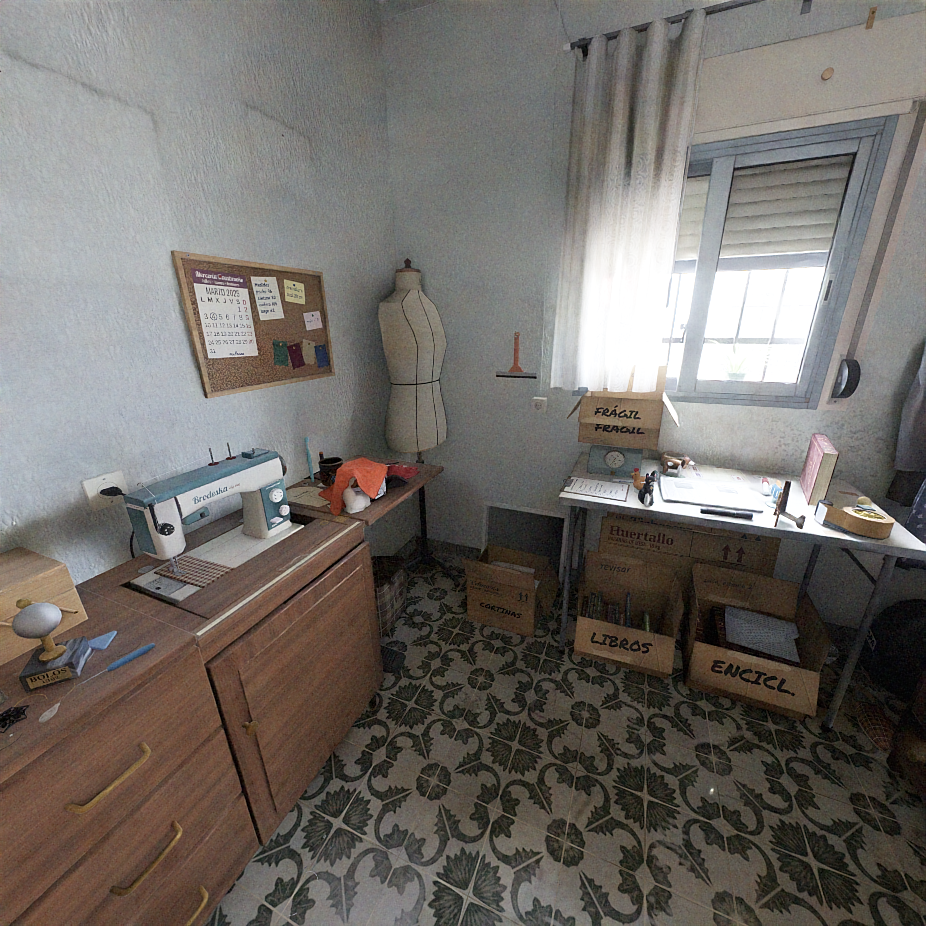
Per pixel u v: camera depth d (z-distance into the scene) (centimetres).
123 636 75.0
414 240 190.8
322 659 108.9
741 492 140.4
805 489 139.8
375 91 169.2
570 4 142.4
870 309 137.1
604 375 174.2
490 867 103.1
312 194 145.3
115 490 96.1
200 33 105.5
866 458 150.3
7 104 76.5
